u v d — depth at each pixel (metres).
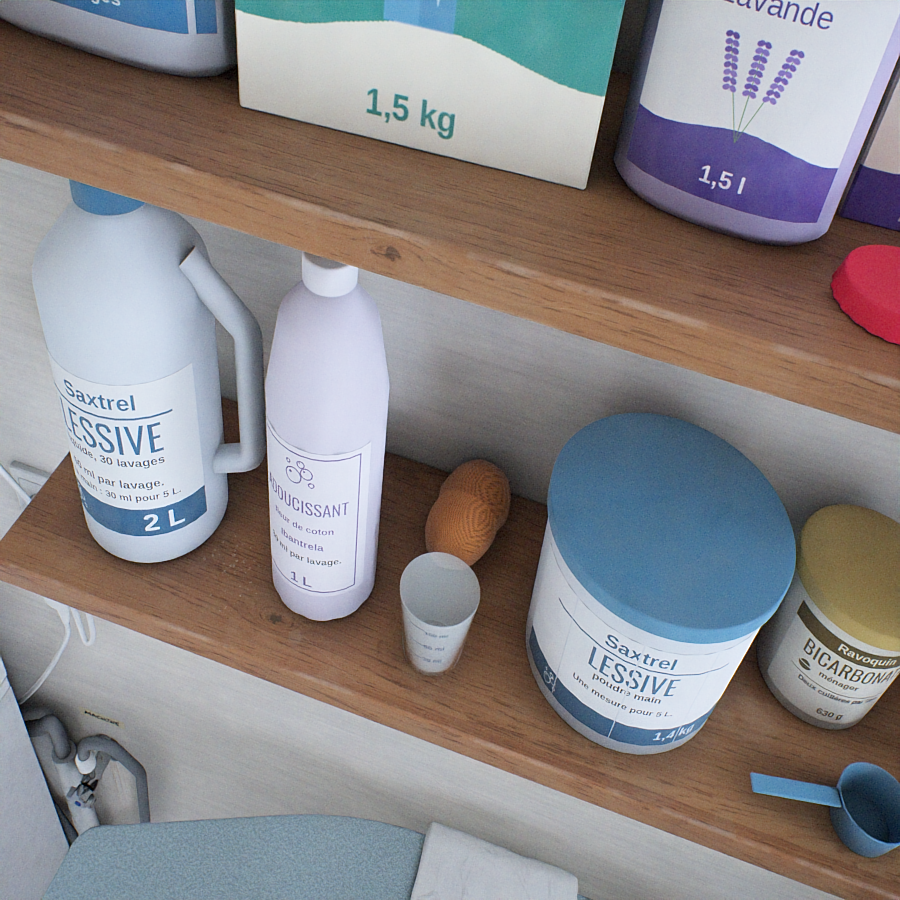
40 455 0.957
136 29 0.451
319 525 0.599
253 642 0.653
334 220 0.407
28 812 1.313
